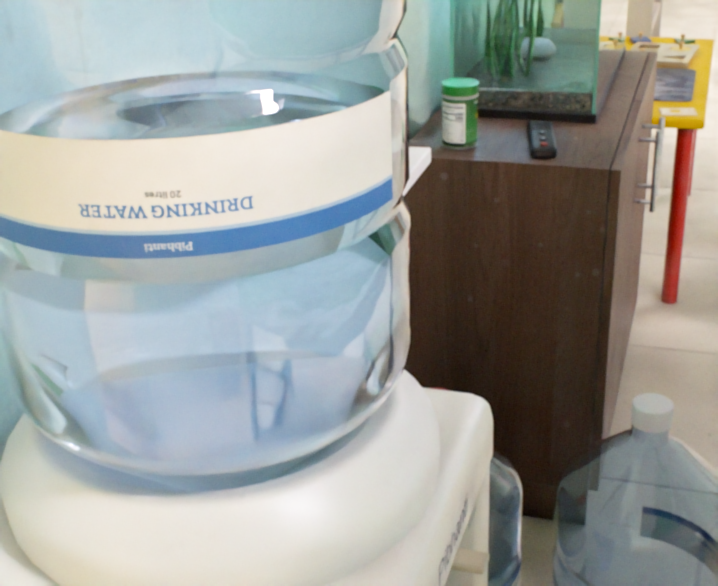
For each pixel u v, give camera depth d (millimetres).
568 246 1855
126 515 637
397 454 693
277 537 634
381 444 689
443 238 1920
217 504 635
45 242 568
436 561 696
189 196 543
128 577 631
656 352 2700
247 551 628
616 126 1985
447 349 2014
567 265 1870
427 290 1974
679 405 2472
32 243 574
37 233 568
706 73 3095
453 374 2033
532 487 2088
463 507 763
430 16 2069
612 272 1852
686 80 3016
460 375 2030
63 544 647
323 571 648
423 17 2021
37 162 547
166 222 547
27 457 698
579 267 1865
